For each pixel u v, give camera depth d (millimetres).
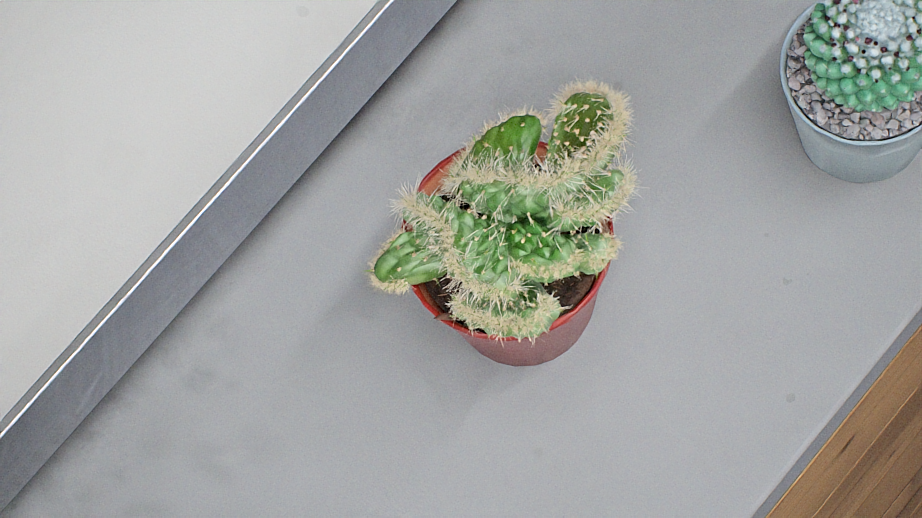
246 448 1015
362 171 1053
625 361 1009
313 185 1054
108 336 689
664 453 993
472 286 918
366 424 1012
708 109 1045
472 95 1060
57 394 685
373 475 1004
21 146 718
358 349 1025
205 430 1020
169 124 715
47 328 696
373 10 707
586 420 1002
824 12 952
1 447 677
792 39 990
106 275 700
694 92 1048
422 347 1022
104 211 707
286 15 723
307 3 724
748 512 981
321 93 706
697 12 1062
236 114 713
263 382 1024
